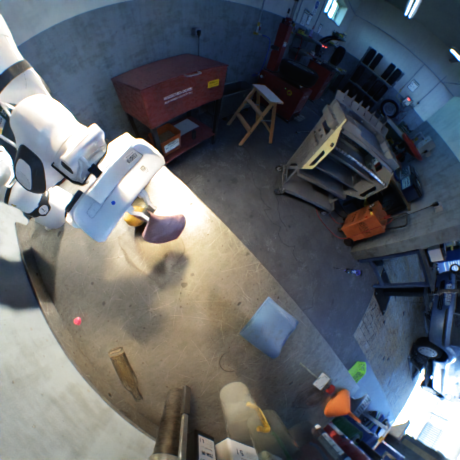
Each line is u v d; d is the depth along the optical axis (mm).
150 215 281
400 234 711
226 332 395
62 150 148
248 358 373
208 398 337
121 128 1268
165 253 449
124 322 398
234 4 458
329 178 1179
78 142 129
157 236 341
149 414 312
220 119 1793
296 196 1373
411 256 1330
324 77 1512
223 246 456
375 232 946
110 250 449
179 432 183
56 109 124
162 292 422
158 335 391
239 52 1107
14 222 412
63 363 275
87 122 955
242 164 1592
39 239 454
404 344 913
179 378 357
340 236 1405
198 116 1803
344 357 1043
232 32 800
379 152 521
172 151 1392
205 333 395
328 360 352
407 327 995
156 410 319
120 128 1260
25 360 176
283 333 384
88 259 441
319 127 826
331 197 1374
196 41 802
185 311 410
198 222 473
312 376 340
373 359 964
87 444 115
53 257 439
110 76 742
